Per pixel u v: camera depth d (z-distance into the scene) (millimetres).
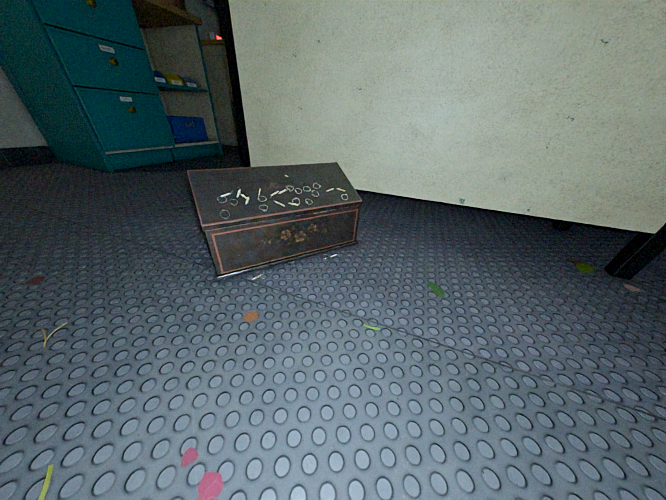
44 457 256
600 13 422
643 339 438
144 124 1398
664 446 291
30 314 423
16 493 232
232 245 503
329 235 635
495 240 778
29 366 341
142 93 1472
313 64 634
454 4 482
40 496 229
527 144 548
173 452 263
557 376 364
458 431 293
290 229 558
